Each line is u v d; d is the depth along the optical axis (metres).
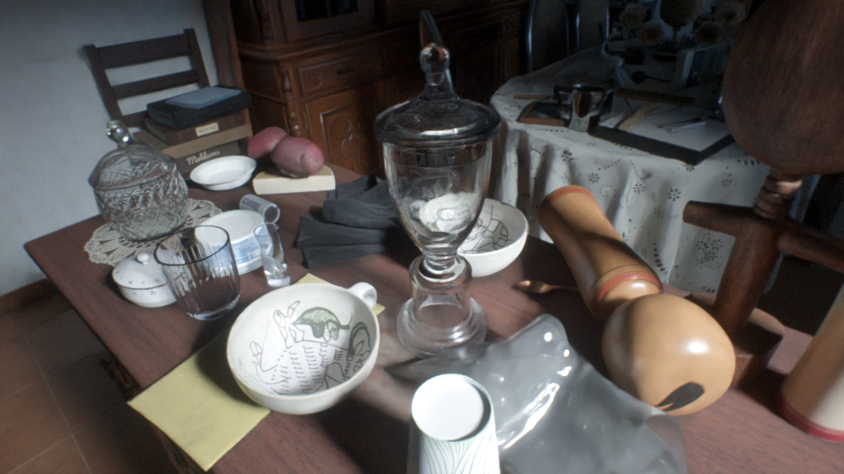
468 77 2.707
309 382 0.456
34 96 1.753
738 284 0.412
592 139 1.204
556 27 1.971
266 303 0.478
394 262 0.632
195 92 1.875
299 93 2.017
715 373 0.369
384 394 0.451
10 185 1.791
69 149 1.888
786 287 1.808
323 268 0.629
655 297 0.408
